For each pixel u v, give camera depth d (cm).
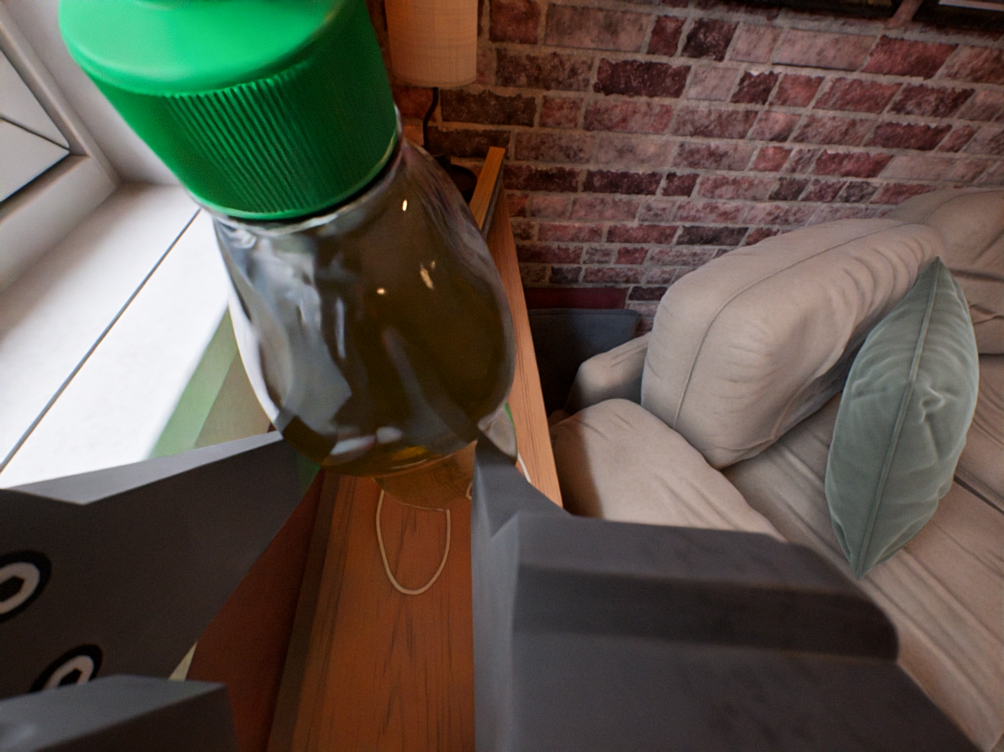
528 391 54.1
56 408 14.5
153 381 15.6
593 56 82.1
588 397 84.1
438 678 33.7
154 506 6.2
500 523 5.7
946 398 54.9
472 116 88.3
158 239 21.3
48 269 19.1
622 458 64.5
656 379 74.2
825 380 82.4
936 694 64.2
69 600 5.2
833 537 80.8
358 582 37.8
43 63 19.9
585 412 74.4
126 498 5.8
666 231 116.1
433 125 89.4
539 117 90.1
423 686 33.3
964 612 73.0
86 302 18.0
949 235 93.4
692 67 85.1
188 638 7.1
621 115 90.7
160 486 6.3
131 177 24.4
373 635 35.2
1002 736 99.3
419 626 36.0
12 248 18.4
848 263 66.3
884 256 71.3
